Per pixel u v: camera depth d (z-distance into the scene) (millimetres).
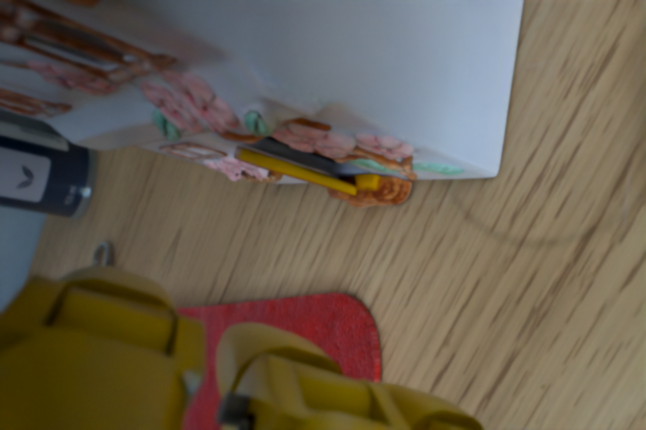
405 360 138
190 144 134
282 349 61
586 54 117
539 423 112
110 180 293
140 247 255
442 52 106
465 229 131
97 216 298
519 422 115
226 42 71
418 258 140
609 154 110
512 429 116
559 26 122
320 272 165
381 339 145
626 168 107
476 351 124
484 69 117
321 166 147
